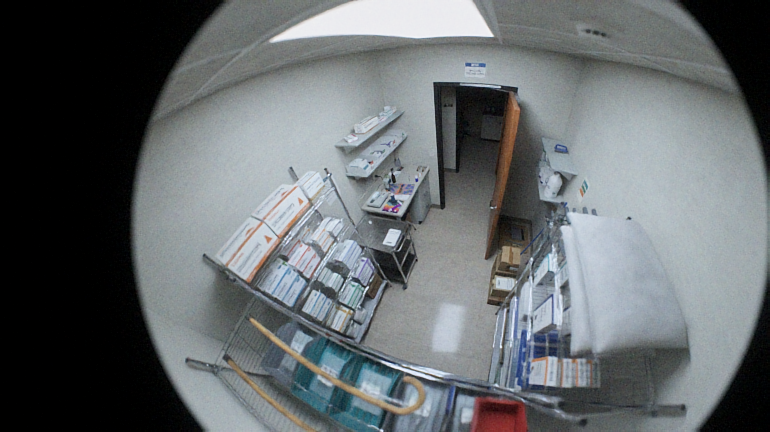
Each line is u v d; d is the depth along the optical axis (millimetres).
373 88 1957
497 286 2124
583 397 782
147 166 293
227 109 634
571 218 755
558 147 1944
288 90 995
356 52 1464
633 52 428
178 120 387
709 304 310
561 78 1584
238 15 109
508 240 2938
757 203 184
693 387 253
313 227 1600
